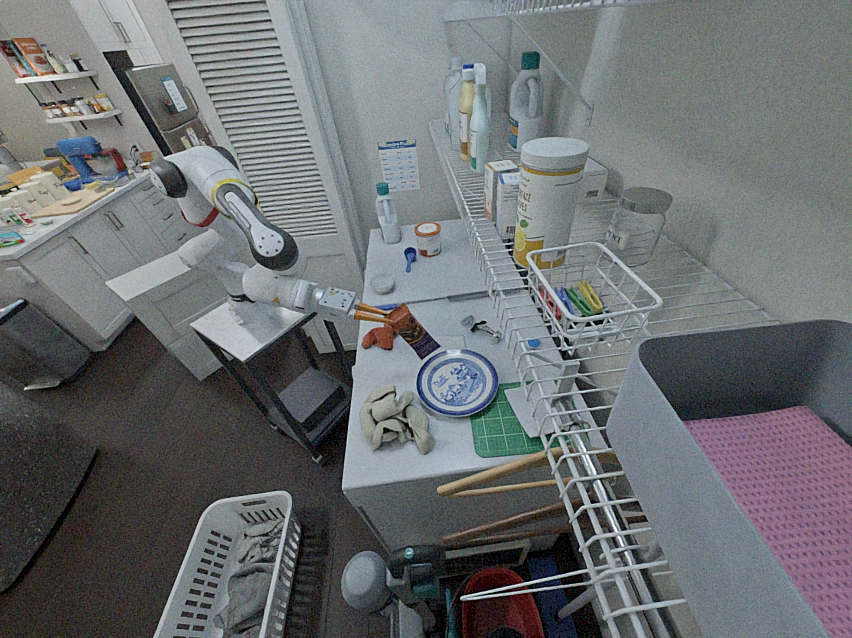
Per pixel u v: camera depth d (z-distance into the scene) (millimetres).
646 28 673
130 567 1537
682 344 310
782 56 442
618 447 341
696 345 312
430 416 927
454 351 1069
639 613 992
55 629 1389
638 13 689
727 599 216
